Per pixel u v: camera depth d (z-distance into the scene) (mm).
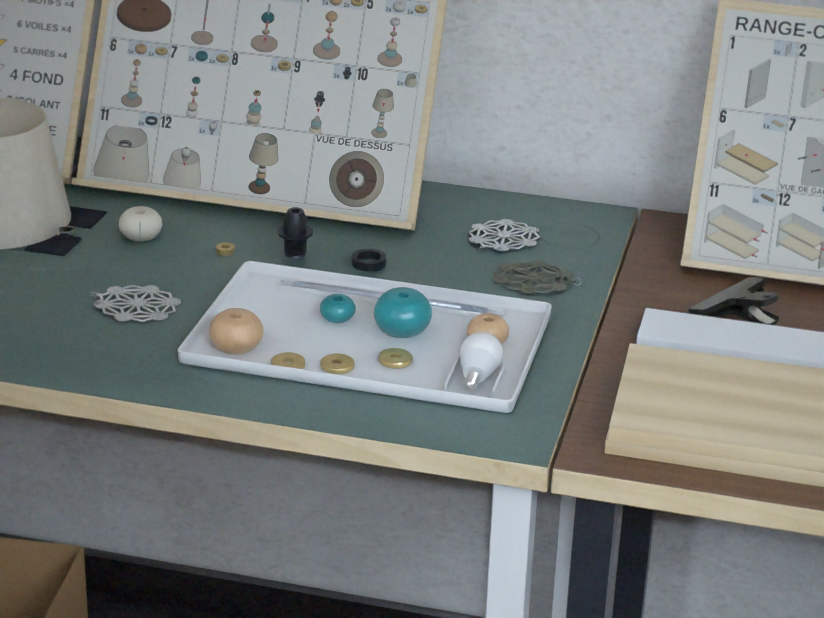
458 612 2737
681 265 2188
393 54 2277
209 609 2834
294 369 1927
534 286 2143
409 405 1900
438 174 2432
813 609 2588
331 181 2288
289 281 2123
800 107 2180
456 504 2654
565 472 1803
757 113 2189
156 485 2768
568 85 2335
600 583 1898
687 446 1802
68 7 2362
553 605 2575
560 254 2229
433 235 2265
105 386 1914
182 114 2328
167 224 2269
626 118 2335
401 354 1975
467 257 2214
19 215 2184
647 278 2179
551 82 2338
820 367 1981
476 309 2071
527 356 1993
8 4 2378
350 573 2753
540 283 2150
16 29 2375
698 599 2626
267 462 2701
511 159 2398
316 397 1908
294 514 2730
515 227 2294
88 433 2756
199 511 2770
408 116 2271
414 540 2699
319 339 2011
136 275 2143
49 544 2687
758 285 2136
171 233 2246
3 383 1919
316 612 2787
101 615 2819
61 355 1969
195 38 2328
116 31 2348
